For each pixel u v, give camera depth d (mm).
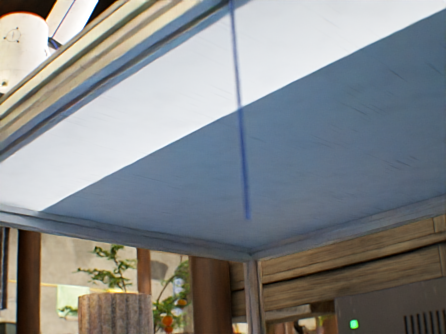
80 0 1403
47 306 8381
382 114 1151
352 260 2371
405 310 793
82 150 1237
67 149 1226
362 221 1902
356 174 1489
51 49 1338
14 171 1328
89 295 1952
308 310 2861
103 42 845
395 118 1172
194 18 749
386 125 1204
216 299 2701
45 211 1638
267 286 2712
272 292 2683
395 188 1624
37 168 1319
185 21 736
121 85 982
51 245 8729
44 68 951
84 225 1729
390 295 815
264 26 841
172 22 736
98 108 1057
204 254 2056
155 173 1397
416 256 2184
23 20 1197
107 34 835
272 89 1029
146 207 1653
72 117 1084
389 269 2261
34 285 4194
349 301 862
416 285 790
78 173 1366
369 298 839
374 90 1051
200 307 2700
